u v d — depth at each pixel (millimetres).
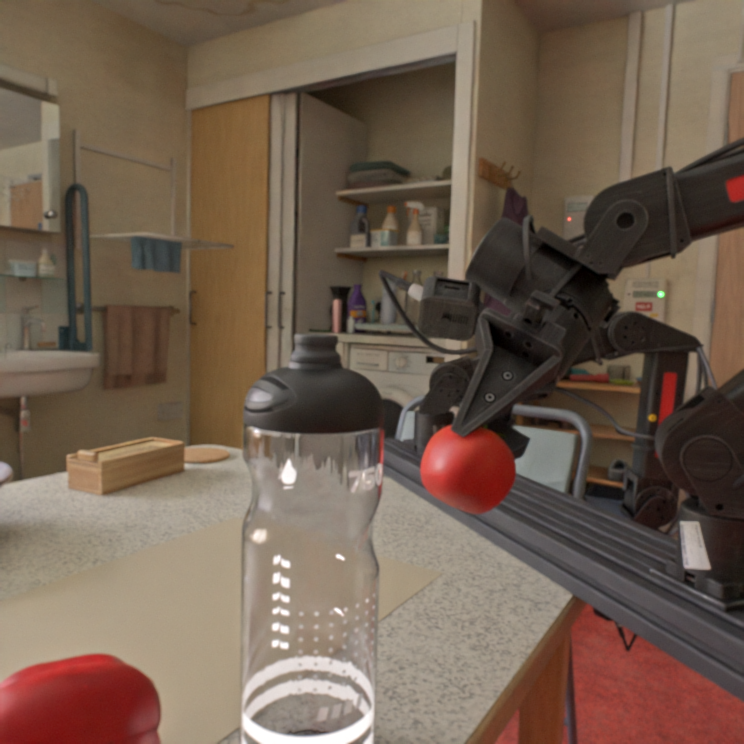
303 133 3080
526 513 675
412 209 3282
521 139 2898
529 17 2854
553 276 498
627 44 2791
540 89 3032
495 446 403
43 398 2762
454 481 397
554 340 406
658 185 464
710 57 2646
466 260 2517
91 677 301
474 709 399
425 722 384
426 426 921
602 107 2886
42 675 295
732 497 453
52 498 810
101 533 690
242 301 3189
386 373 2959
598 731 1519
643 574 522
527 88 2916
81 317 2887
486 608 538
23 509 763
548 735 746
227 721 379
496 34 2567
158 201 3199
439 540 699
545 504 709
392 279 534
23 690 282
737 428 457
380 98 3507
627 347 869
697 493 460
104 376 2949
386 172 3241
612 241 472
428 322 516
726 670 424
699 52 2667
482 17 2441
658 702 1643
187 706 392
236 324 3220
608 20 2851
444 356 2788
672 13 2706
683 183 462
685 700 1655
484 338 422
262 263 3103
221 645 465
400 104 3442
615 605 519
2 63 2451
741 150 502
